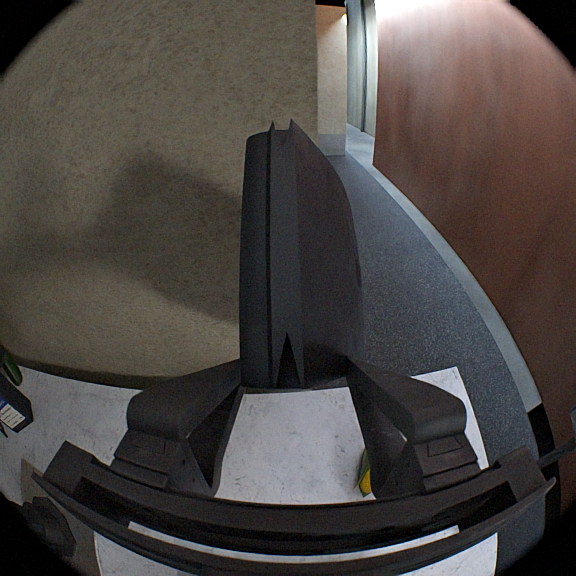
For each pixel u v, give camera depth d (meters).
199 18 0.172
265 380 0.107
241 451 0.480
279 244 0.109
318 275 0.118
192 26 0.179
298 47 0.219
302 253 0.109
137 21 0.148
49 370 0.679
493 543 0.191
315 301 0.113
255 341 0.112
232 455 0.472
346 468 0.445
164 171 0.313
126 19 0.138
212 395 0.088
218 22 0.182
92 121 0.236
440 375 0.586
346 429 0.512
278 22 0.191
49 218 0.317
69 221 0.332
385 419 0.102
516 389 1.228
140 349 0.577
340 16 2.709
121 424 0.498
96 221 0.344
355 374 0.119
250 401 0.570
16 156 0.213
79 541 0.186
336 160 4.504
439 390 0.076
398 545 0.288
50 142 0.230
